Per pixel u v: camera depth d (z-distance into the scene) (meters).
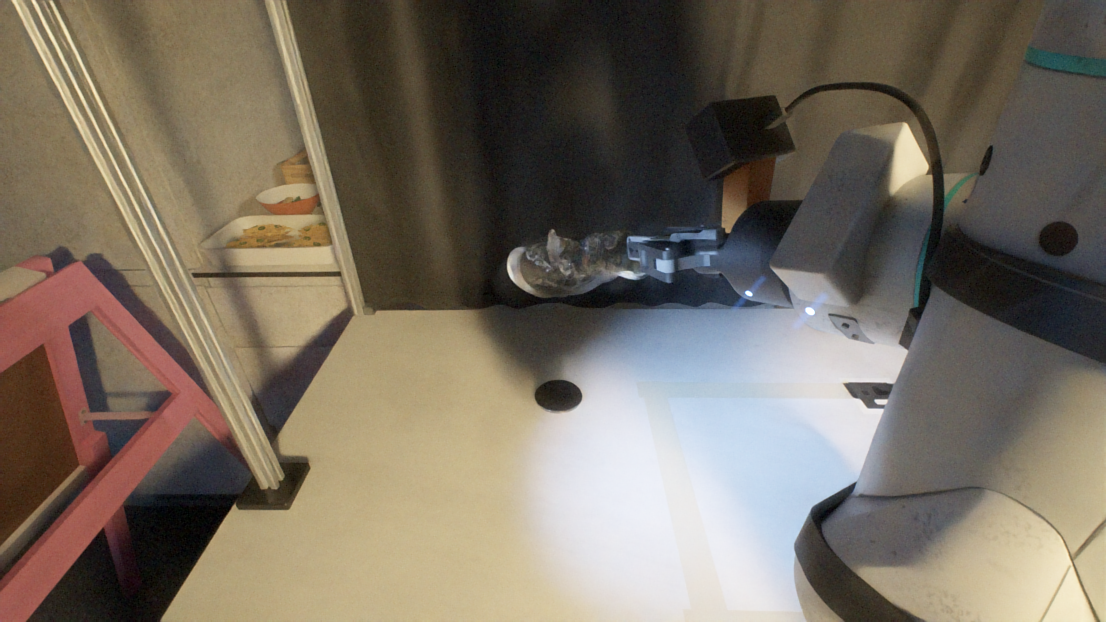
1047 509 0.129
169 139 0.936
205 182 1.031
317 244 1.007
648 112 0.724
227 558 0.505
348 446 0.629
